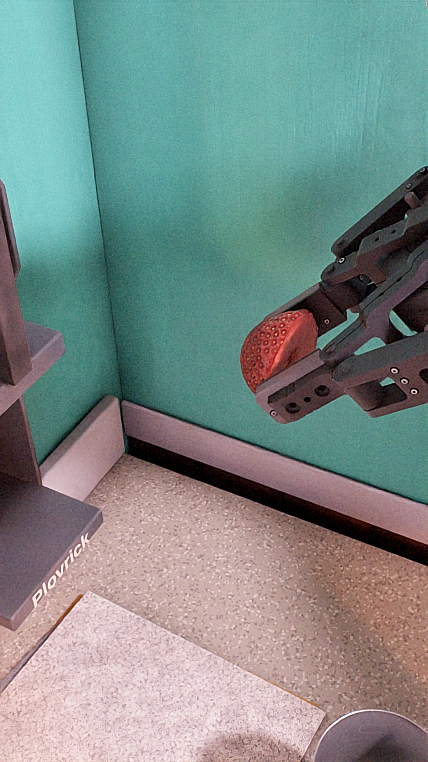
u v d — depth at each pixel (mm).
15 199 610
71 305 712
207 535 761
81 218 689
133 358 797
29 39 575
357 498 756
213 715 625
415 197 403
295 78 559
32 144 609
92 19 605
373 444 717
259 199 628
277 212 627
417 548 767
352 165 577
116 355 803
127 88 625
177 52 589
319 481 766
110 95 636
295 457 772
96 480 804
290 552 745
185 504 789
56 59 605
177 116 619
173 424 816
